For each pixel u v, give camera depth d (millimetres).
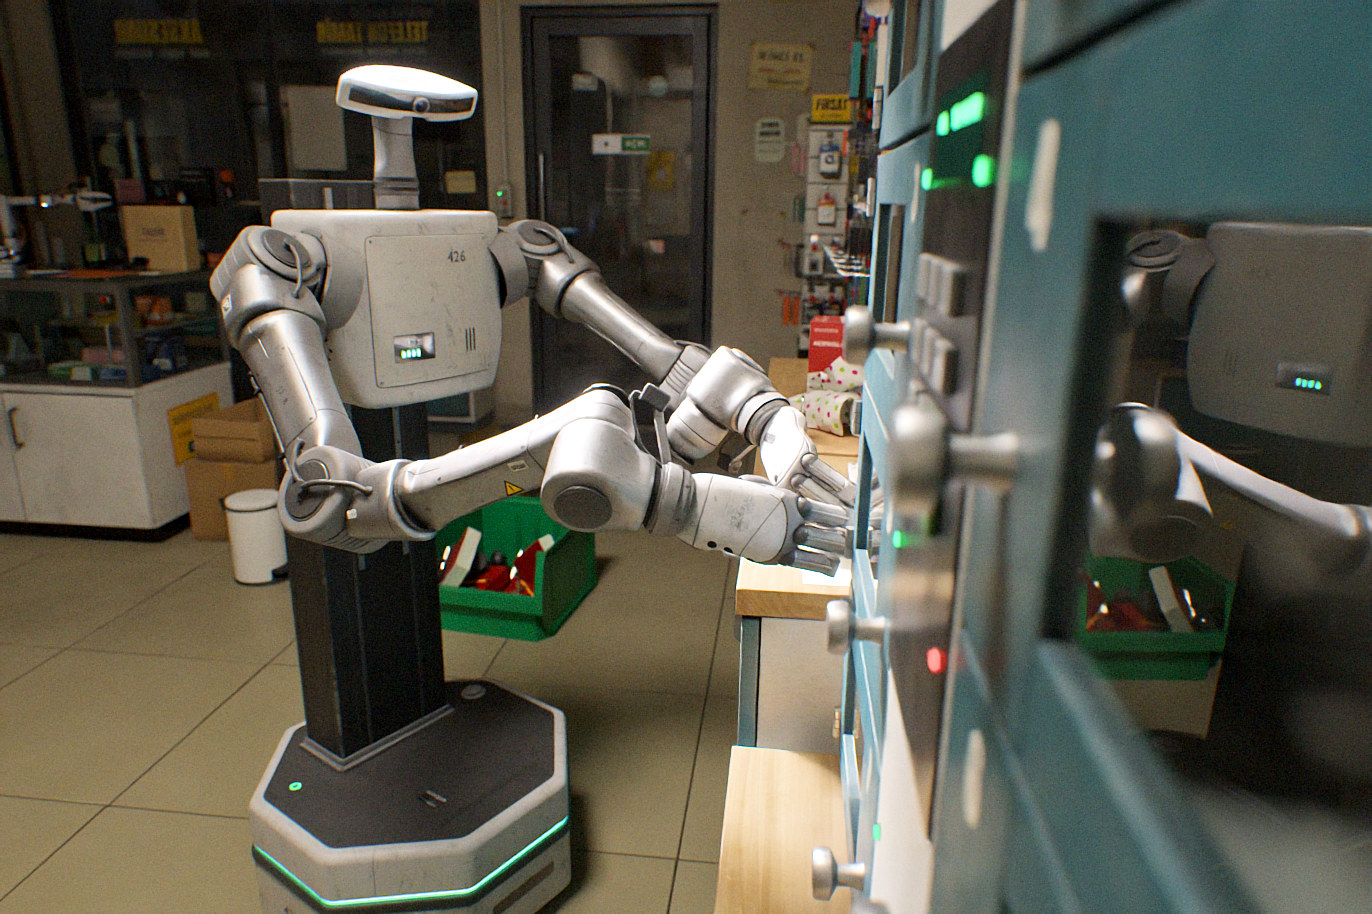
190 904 1620
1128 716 187
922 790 356
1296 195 113
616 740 2125
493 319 1455
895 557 485
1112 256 194
